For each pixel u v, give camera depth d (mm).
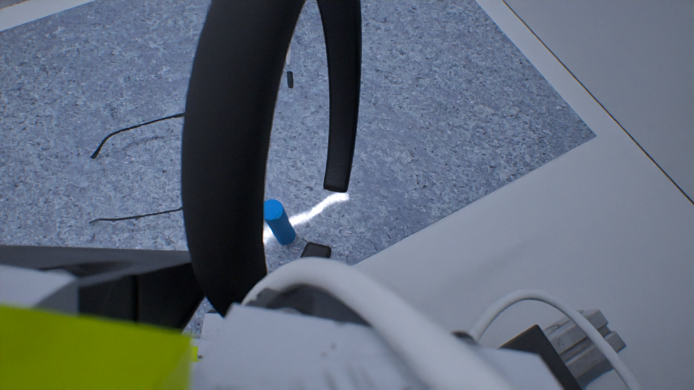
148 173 452
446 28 546
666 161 452
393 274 410
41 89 498
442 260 416
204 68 65
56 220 428
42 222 427
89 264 66
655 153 460
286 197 442
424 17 554
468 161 462
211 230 72
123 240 420
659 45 404
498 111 491
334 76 175
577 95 504
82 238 420
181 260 86
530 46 536
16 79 504
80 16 548
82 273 57
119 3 559
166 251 97
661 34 398
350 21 143
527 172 457
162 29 540
